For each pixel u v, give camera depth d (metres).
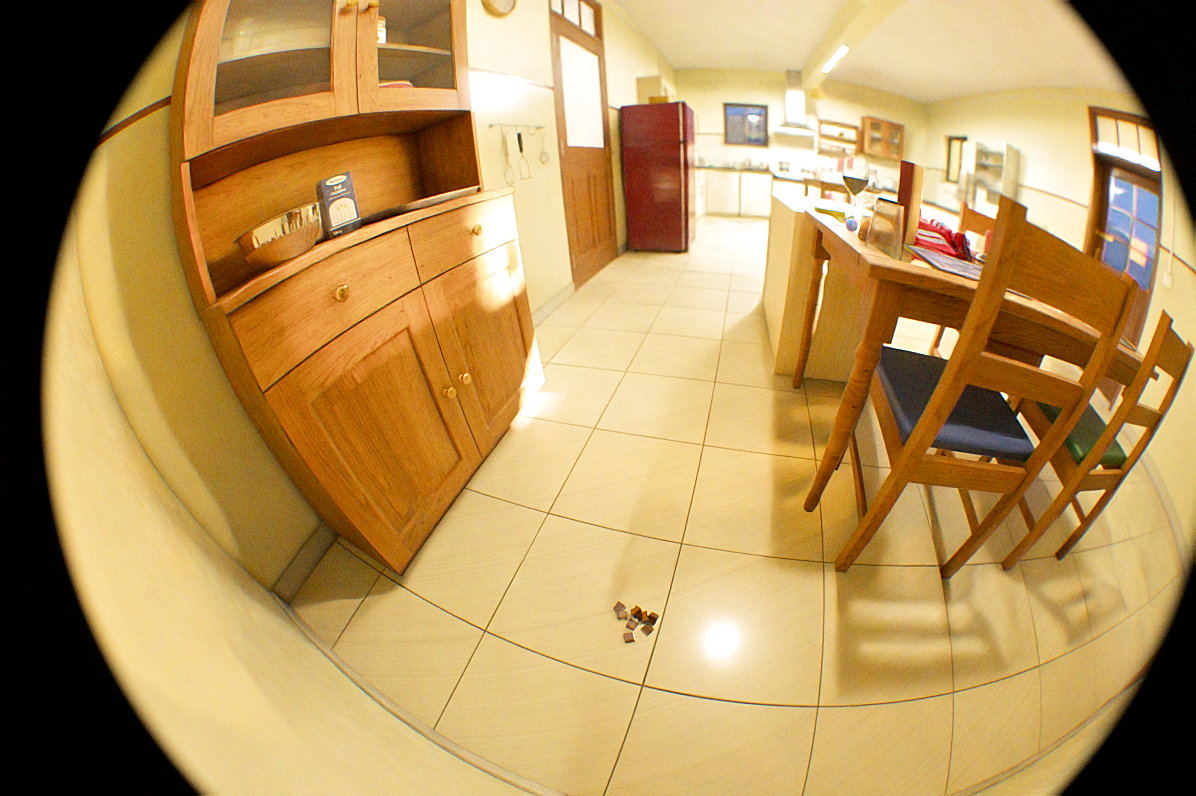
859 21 1.419
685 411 1.405
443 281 0.848
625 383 1.585
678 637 0.718
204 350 0.454
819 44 2.543
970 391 0.648
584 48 1.896
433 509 0.902
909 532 0.846
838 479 1.061
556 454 1.247
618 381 1.601
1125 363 0.305
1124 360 0.280
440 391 0.903
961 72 1.688
